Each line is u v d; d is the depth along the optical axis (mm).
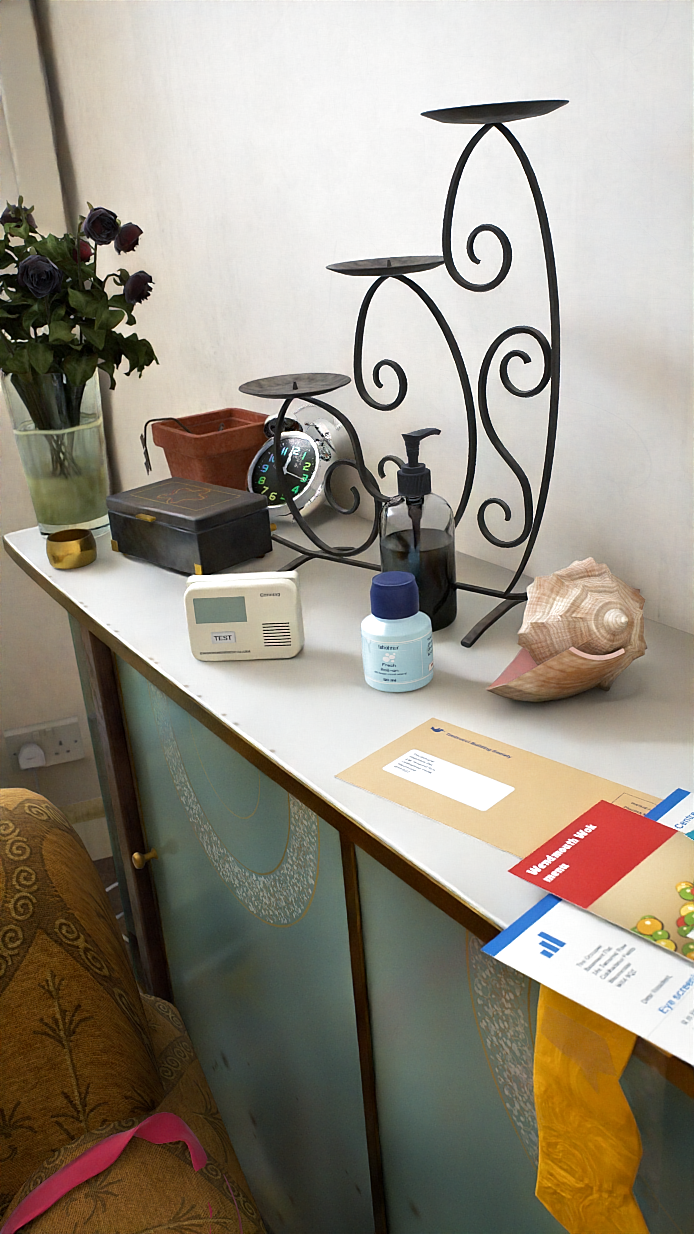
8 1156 950
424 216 1100
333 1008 950
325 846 871
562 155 928
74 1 1633
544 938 578
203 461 1345
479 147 1008
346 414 1321
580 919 590
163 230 1596
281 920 995
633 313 911
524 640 837
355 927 818
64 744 2186
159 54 1462
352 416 1312
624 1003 529
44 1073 954
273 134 1286
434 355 1148
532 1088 677
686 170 830
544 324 1001
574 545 1049
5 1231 930
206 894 1155
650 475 944
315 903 919
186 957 1282
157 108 1508
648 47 829
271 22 1228
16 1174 955
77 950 959
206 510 1157
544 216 836
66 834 998
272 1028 1097
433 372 1157
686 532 928
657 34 819
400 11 1046
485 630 962
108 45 1580
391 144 1112
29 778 2224
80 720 2215
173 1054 1094
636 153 864
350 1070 956
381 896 778
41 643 2132
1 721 2162
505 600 994
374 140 1133
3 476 1998
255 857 1006
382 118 1112
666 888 603
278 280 1367
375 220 1169
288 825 921
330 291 1277
